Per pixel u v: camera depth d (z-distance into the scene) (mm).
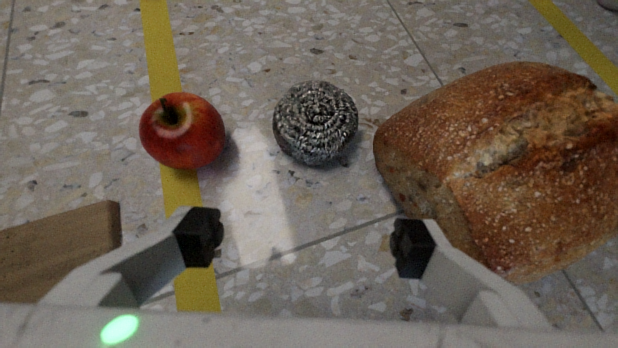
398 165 181
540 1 339
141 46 282
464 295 72
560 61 299
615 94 283
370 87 273
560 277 207
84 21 293
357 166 237
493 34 312
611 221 141
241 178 228
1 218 207
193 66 275
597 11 336
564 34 316
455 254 75
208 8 309
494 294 62
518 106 147
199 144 189
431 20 317
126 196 218
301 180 230
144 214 213
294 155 226
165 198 219
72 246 190
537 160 135
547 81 152
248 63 279
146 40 286
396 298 196
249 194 223
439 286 80
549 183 135
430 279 83
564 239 139
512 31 315
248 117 253
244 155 237
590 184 134
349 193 227
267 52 286
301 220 216
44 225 195
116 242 198
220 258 202
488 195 145
